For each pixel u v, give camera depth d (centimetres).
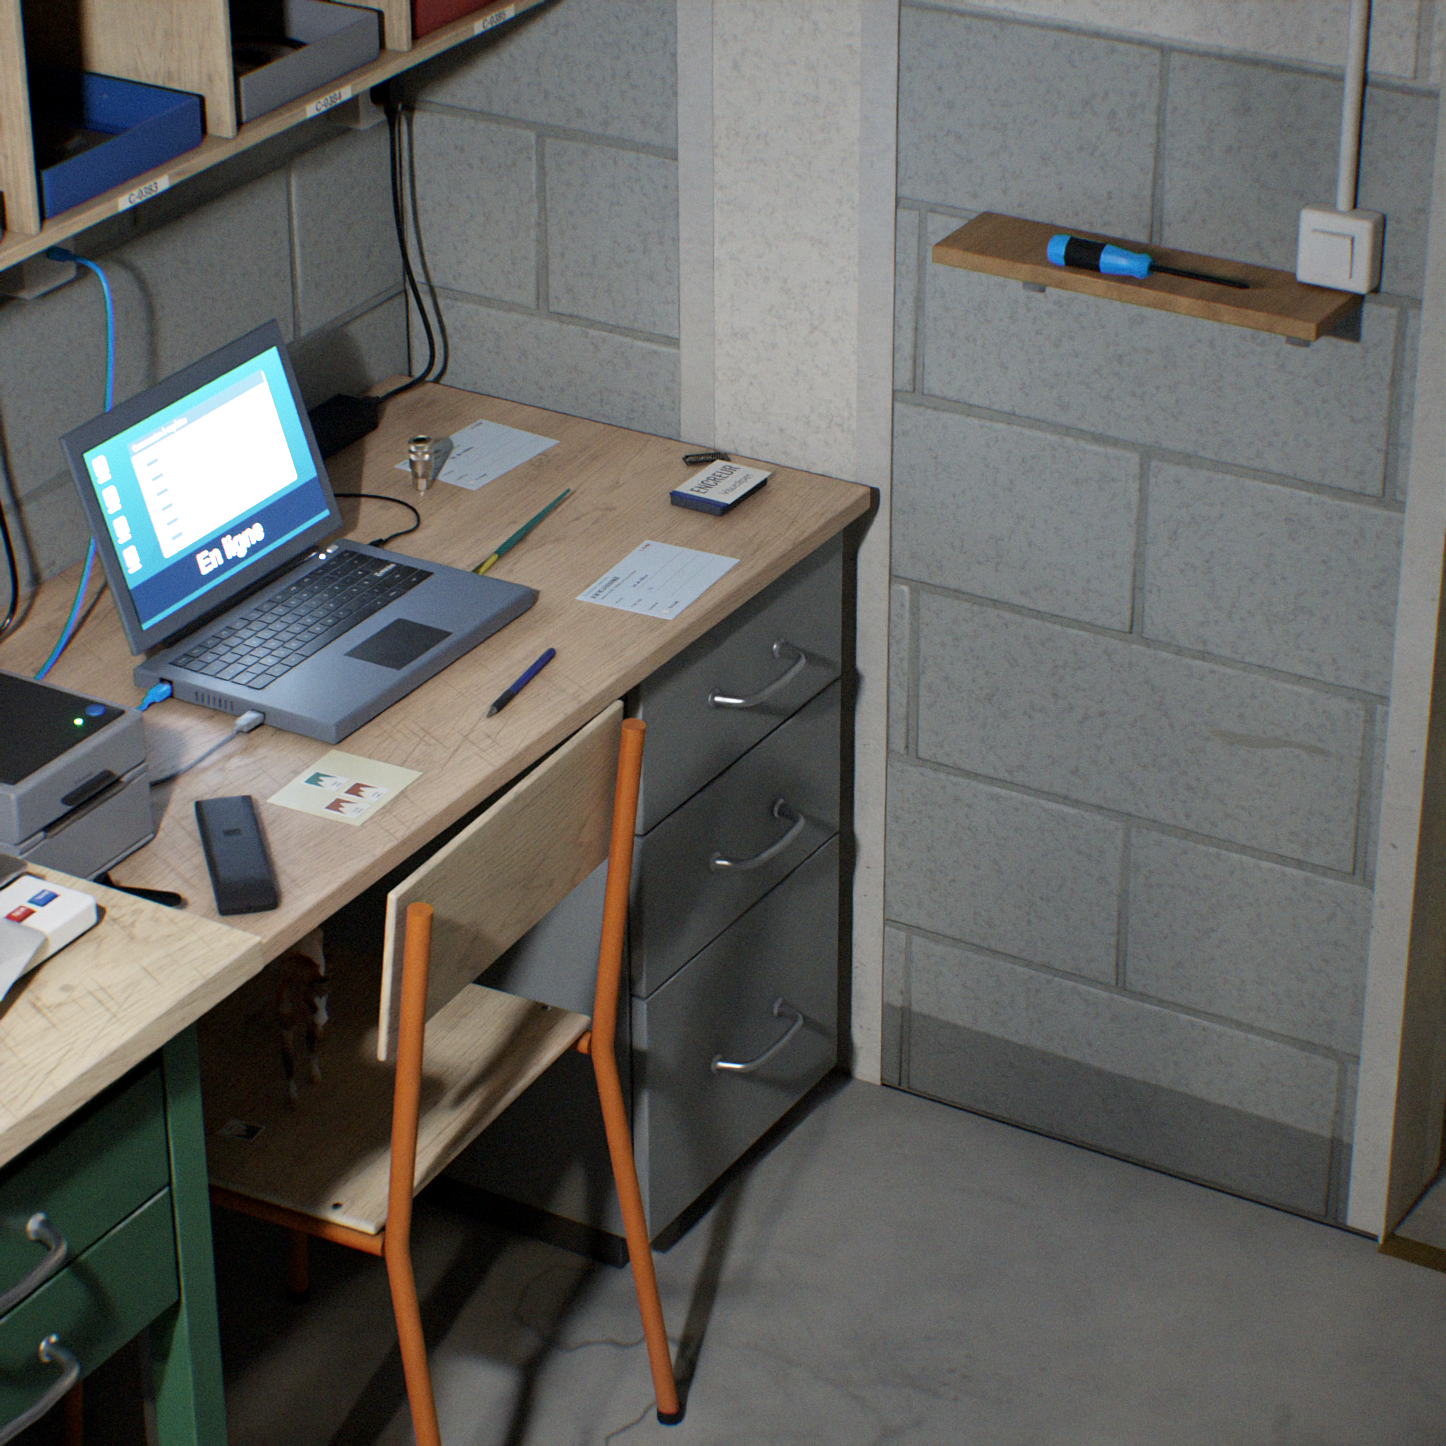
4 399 384.7
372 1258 423.1
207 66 358.6
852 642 428.3
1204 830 414.7
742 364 421.0
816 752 422.7
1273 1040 421.5
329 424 421.7
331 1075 372.0
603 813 367.2
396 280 438.5
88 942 306.3
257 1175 357.7
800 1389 402.9
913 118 398.0
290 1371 406.1
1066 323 398.5
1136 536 404.5
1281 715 404.1
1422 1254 422.2
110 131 361.5
